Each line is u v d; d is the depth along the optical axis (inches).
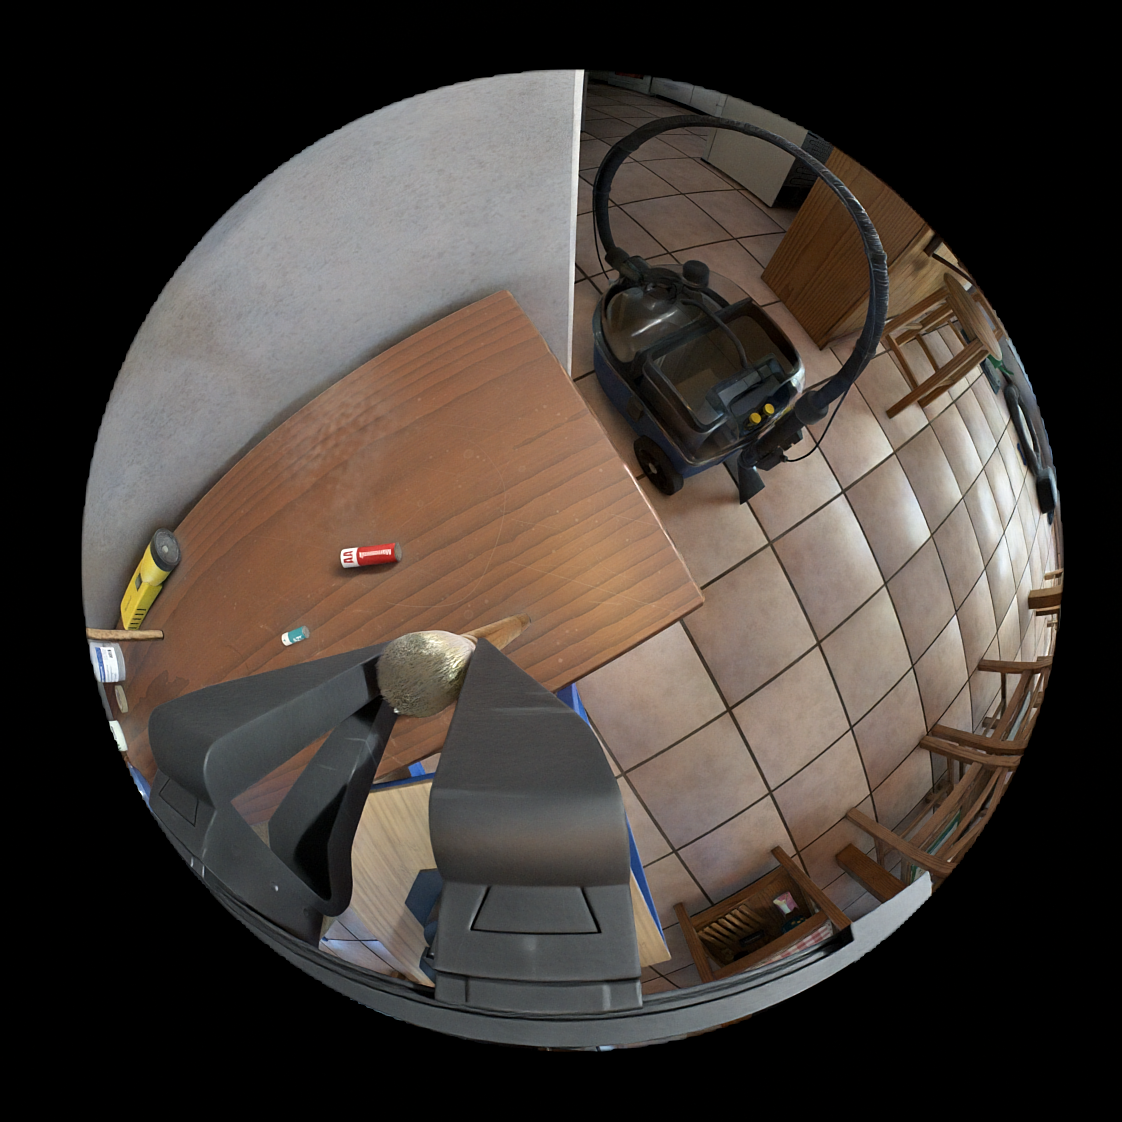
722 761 42.72
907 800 42.09
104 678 8.54
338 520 12.65
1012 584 45.43
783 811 42.16
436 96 3.60
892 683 43.69
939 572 45.10
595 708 43.07
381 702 3.56
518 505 12.79
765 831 41.90
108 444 5.53
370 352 13.53
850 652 43.96
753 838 41.81
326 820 2.48
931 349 48.73
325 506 12.68
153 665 11.89
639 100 55.54
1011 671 33.80
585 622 12.54
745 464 39.34
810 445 45.98
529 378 13.14
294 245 6.89
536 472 12.88
